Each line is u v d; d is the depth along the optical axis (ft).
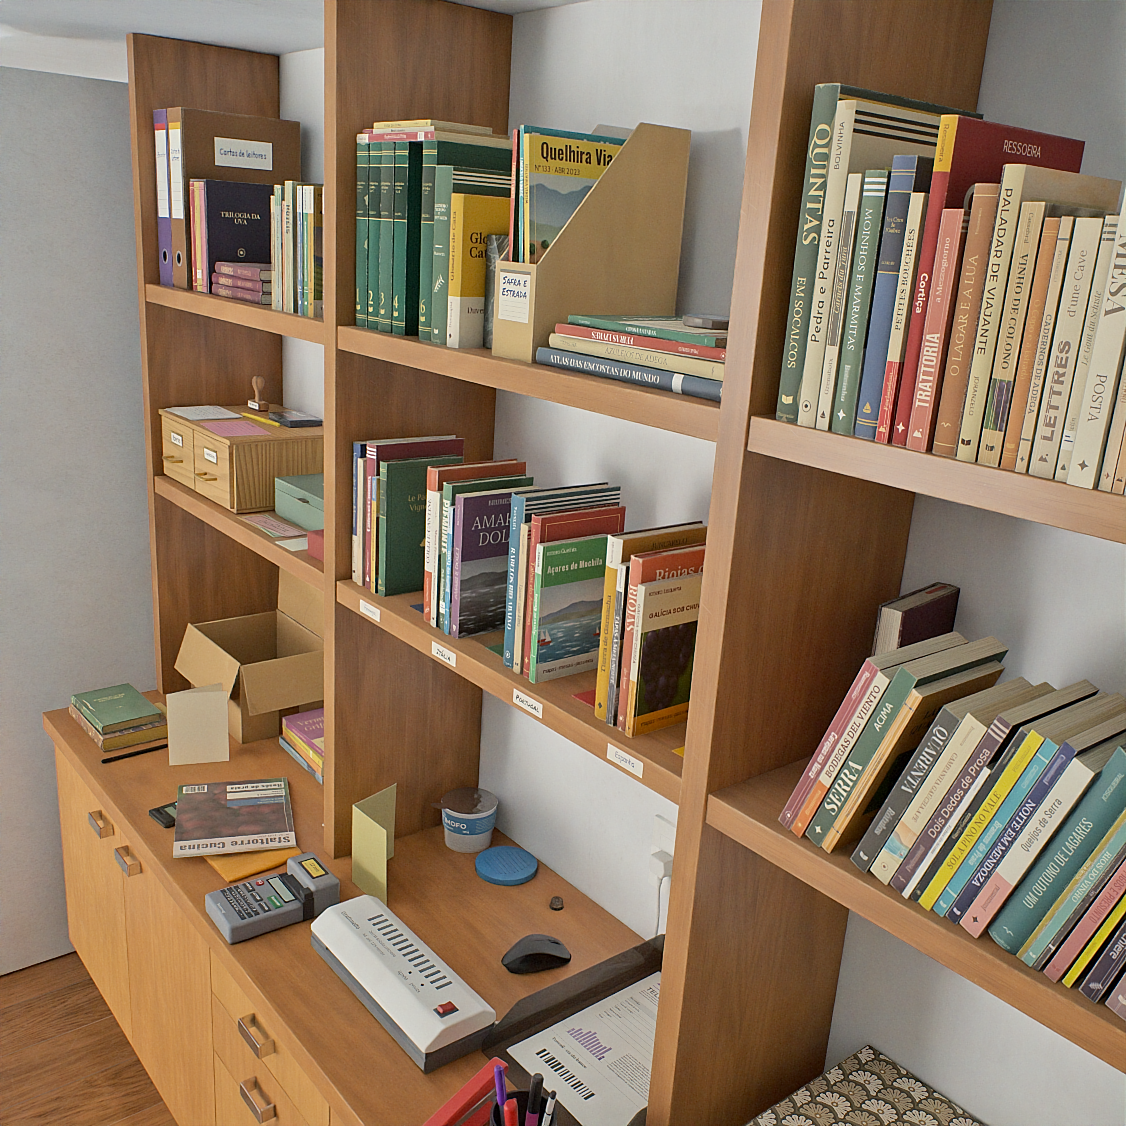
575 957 5.789
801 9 3.245
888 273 3.134
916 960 4.608
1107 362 2.679
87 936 8.273
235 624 8.614
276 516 7.232
